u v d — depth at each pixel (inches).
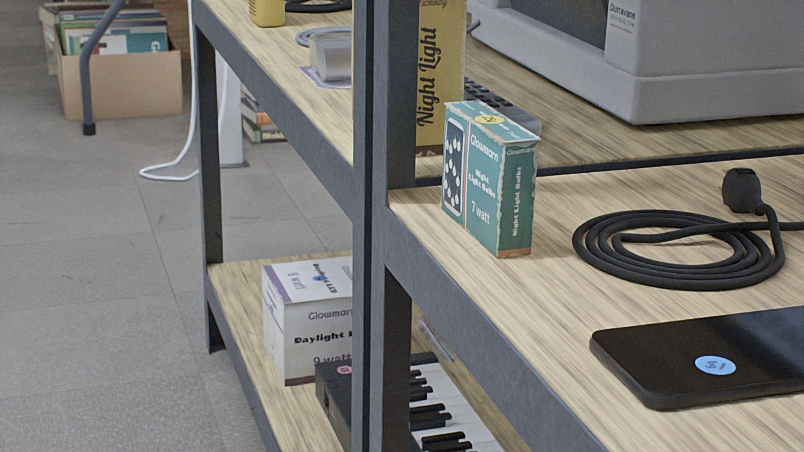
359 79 32.90
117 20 122.89
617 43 38.72
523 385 23.34
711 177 34.30
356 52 32.95
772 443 20.37
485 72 46.39
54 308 76.72
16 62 142.35
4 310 76.30
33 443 61.17
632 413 21.23
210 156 67.80
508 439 51.85
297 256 71.42
